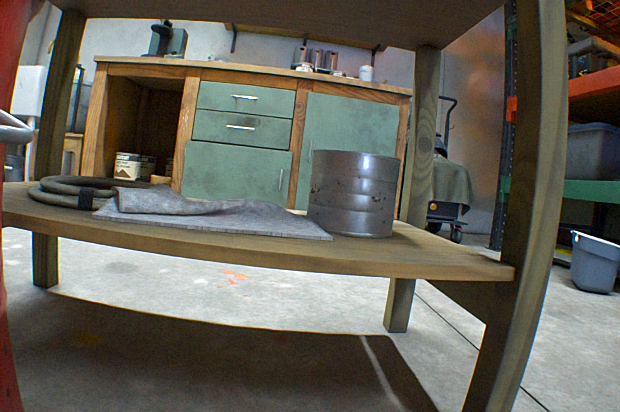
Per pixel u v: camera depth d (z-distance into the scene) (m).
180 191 1.749
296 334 0.624
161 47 2.074
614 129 1.237
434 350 0.594
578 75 1.432
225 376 0.447
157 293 0.712
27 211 0.280
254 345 0.557
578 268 1.061
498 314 0.333
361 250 0.341
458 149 2.629
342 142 1.806
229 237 0.326
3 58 0.133
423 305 0.855
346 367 0.517
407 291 0.667
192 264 0.984
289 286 0.914
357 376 0.491
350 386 0.460
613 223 1.918
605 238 1.966
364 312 0.777
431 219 1.953
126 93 2.029
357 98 1.828
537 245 0.307
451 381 0.481
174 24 2.360
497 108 2.655
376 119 1.820
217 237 0.318
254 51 2.435
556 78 0.303
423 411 0.402
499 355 0.314
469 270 0.310
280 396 0.418
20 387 0.295
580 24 1.561
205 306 0.693
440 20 0.534
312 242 0.355
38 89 1.737
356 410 0.401
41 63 2.246
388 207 0.443
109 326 0.515
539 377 0.477
